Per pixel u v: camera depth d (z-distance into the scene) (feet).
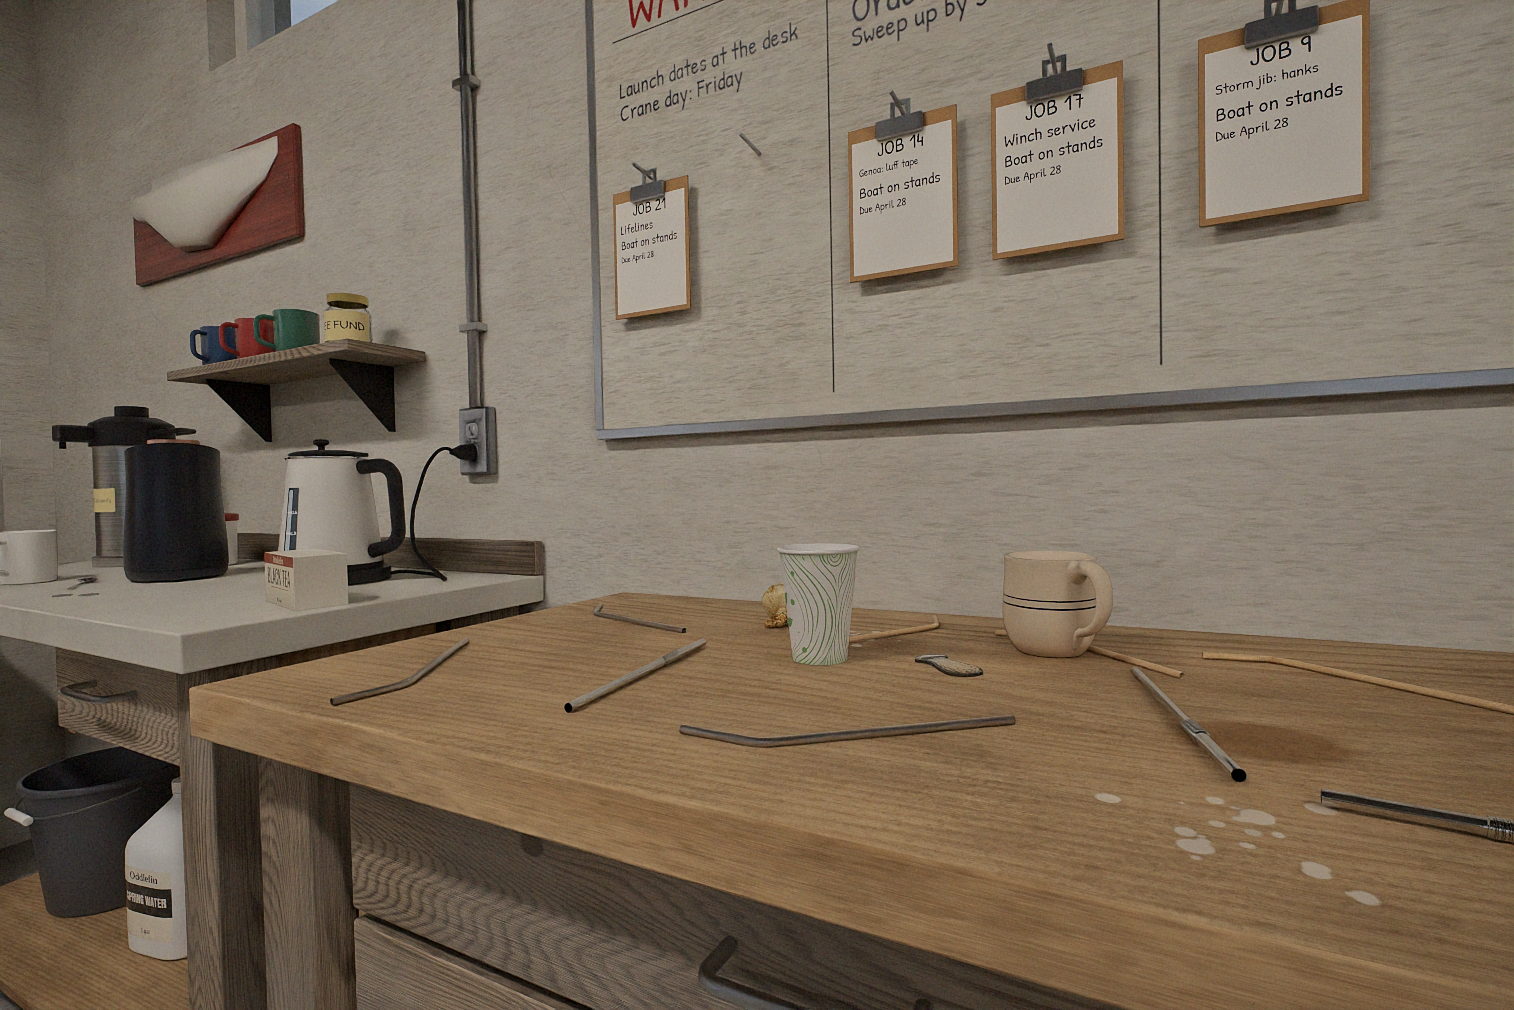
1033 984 1.202
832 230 3.261
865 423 3.229
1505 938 0.891
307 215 5.249
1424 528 2.373
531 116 4.184
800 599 2.274
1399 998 0.844
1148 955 0.967
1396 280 2.342
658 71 3.683
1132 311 2.704
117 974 4.108
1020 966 1.046
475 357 4.387
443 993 1.919
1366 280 2.378
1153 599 2.752
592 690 2.054
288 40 5.294
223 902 2.861
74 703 3.513
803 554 2.242
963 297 2.996
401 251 4.766
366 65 4.878
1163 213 2.646
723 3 3.492
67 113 7.073
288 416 5.441
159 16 6.170
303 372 4.976
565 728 1.736
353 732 1.790
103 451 5.199
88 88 6.842
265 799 2.231
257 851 2.970
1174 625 2.721
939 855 1.115
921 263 3.008
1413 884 1.011
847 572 2.275
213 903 2.857
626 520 3.944
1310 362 2.455
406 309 4.760
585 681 2.150
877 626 2.872
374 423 4.955
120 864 4.738
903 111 3.057
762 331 3.446
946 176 2.950
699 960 1.522
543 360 4.198
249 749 2.021
